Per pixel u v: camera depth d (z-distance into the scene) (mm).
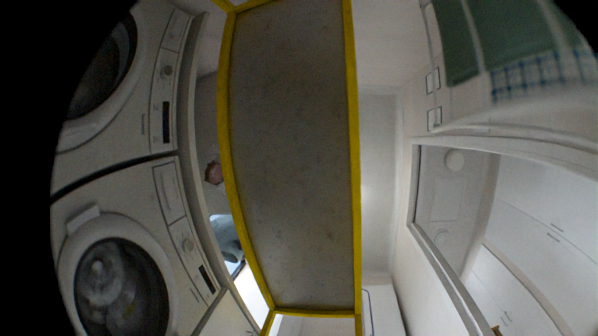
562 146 194
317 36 333
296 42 339
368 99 1682
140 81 141
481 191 2014
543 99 51
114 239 147
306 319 1802
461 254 2447
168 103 290
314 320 1794
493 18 69
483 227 2010
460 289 875
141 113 198
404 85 1479
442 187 2039
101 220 106
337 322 1774
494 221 1755
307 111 427
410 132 1540
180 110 362
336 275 633
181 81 317
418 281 1419
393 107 1707
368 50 830
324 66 375
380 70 1159
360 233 531
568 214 633
